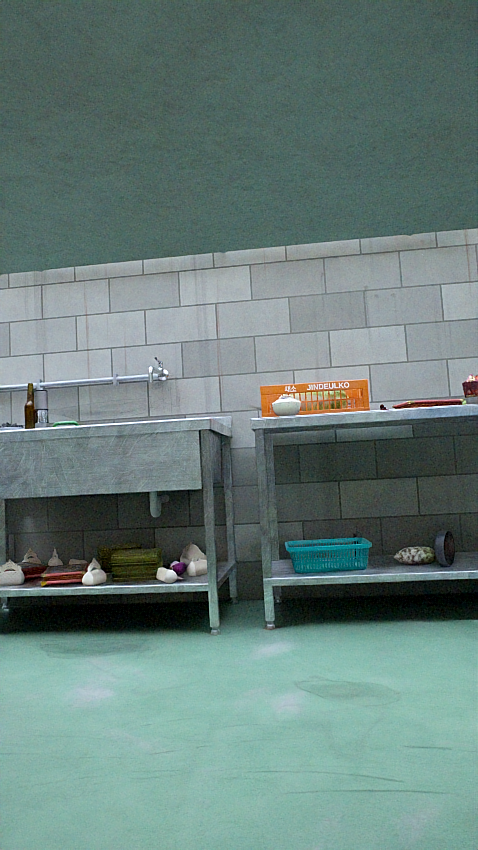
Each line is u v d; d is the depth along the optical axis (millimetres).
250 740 1528
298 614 2865
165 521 3338
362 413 2615
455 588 3128
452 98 325
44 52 273
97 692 1938
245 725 1622
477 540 3133
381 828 1115
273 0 250
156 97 312
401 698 1749
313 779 1313
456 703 1686
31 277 3543
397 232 512
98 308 3478
